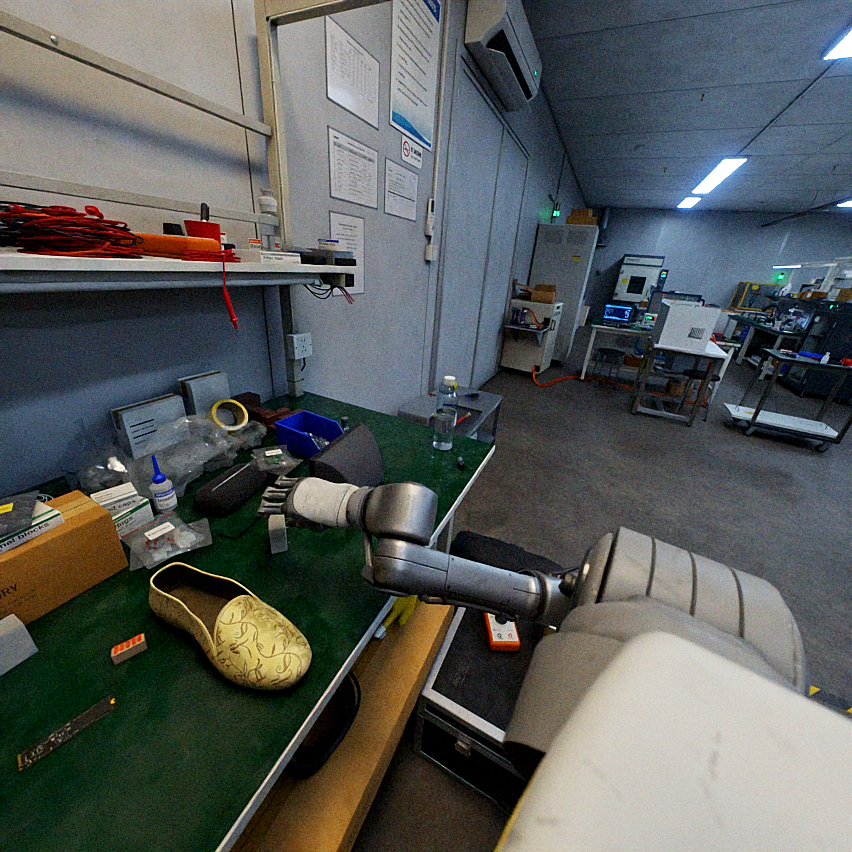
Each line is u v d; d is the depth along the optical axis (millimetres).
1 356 705
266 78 976
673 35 2598
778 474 2743
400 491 475
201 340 1056
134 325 894
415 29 1583
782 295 6479
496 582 496
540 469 2527
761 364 3498
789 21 2365
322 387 1601
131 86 783
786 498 2436
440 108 1904
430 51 1720
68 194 684
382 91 1495
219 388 1045
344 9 864
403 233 1896
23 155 669
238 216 992
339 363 1669
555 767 94
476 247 2921
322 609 563
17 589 483
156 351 954
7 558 469
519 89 2378
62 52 636
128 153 805
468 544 1397
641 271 8703
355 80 1347
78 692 436
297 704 443
